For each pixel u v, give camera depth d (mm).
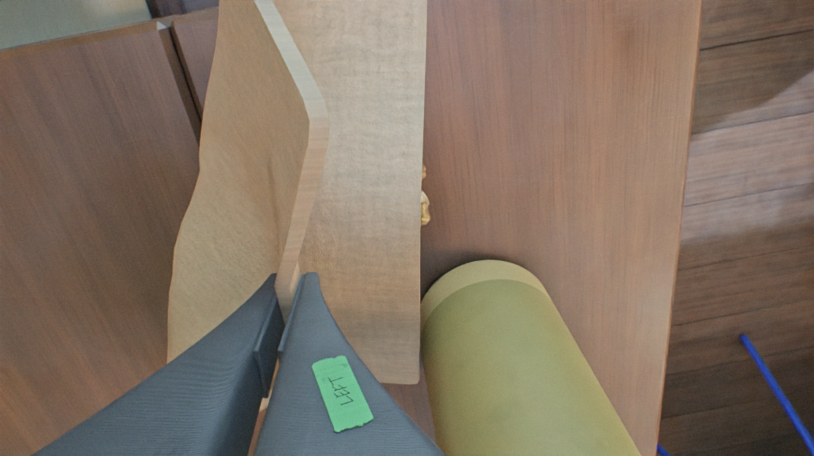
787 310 1370
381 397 108
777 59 1050
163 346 275
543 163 246
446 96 227
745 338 1380
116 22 678
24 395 282
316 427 101
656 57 227
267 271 164
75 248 245
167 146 226
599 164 248
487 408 182
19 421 290
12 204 232
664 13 218
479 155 241
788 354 1447
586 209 259
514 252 267
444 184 246
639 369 313
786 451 1650
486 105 230
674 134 244
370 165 172
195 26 205
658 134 244
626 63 227
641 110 238
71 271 250
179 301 171
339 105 171
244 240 165
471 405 188
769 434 1602
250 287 166
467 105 230
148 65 210
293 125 107
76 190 232
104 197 234
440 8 210
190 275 170
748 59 1045
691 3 217
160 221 242
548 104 232
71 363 275
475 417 182
